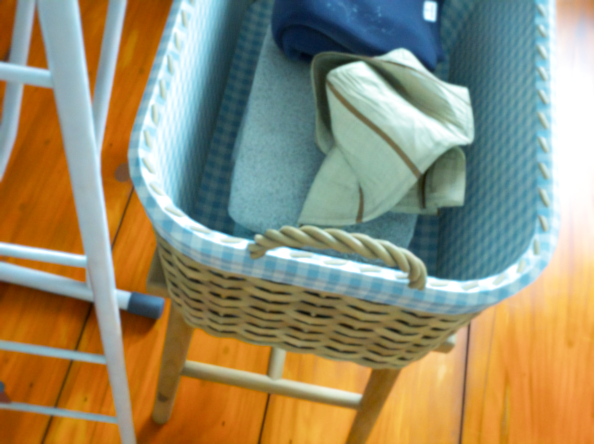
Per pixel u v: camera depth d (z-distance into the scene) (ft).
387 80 2.040
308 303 1.888
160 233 1.732
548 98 1.976
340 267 1.656
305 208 1.989
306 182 2.105
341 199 1.986
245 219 2.093
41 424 3.474
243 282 1.821
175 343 2.832
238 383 3.090
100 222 1.233
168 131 1.900
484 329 4.002
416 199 2.009
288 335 2.153
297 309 1.947
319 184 2.009
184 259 1.790
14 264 3.833
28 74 0.952
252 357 3.763
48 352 1.789
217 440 3.545
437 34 2.359
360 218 1.917
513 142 2.064
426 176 2.020
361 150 1.926
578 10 5.292
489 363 3.912
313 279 1.665
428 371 3.847
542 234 1.773
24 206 3.997
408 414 3.725
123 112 4.370
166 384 3.155
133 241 3.983
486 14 2.573
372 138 1.902
